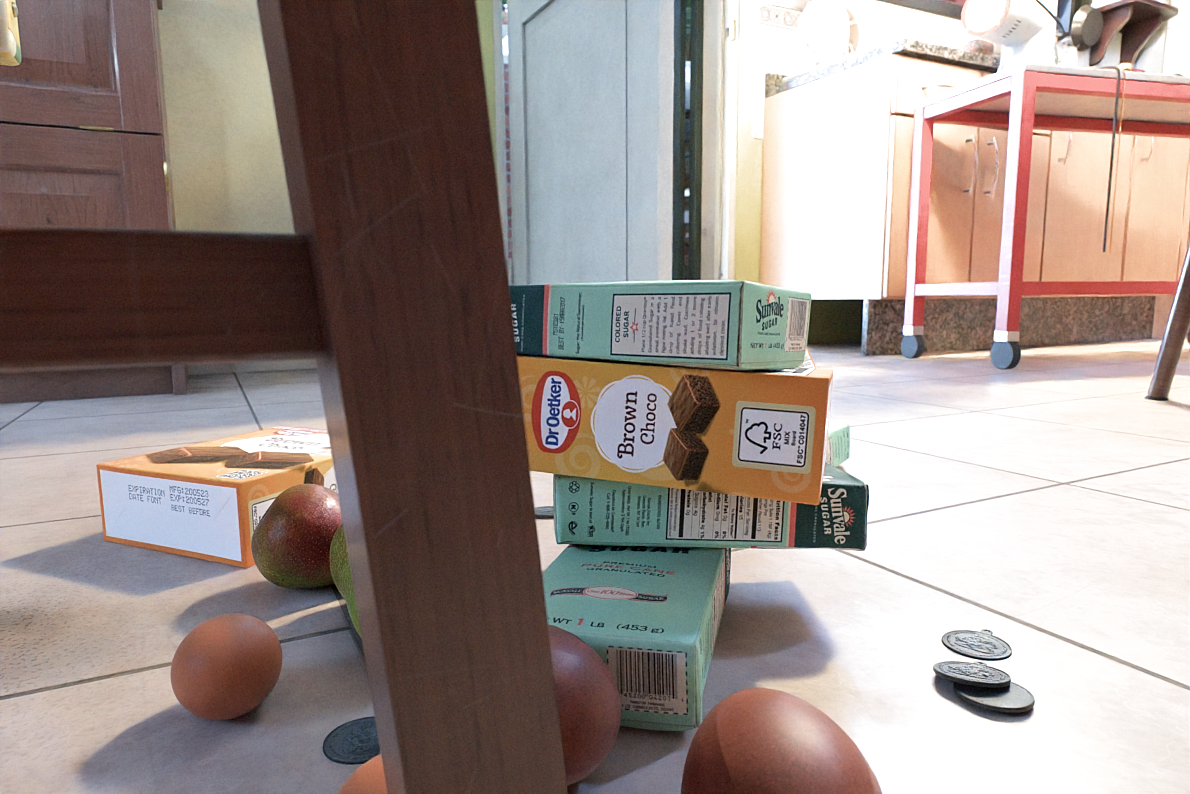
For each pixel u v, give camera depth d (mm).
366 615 168
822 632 408
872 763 294
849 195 2215
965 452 865
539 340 401
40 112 1276
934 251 2189
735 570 501
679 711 309
